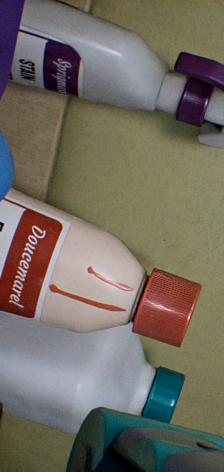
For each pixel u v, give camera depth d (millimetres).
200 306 902
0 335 739
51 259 664
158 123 805
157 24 756
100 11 757
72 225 672
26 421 1029
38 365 736
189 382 956
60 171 847
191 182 831
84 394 738
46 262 664
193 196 838
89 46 626
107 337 755
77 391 736
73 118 816
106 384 751
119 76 638
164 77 659
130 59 633
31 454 1057
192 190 835
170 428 111
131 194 848
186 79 662
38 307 673
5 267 664
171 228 860
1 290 669
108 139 821
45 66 643
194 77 630
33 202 676
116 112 806
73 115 814
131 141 819
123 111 804
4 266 664
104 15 759
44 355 738
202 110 657
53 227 667
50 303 671
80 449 110
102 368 747
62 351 742
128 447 99
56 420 775
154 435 100
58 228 668
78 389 736
